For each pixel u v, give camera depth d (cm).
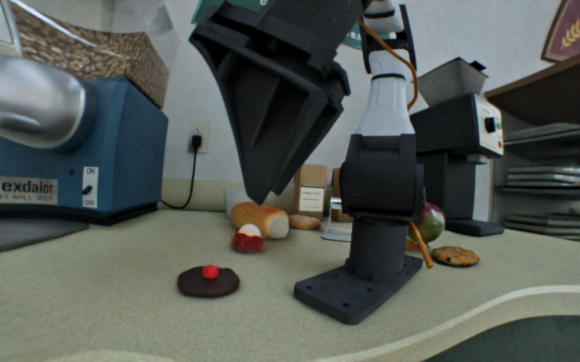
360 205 21.1
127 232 32.1
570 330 22.0
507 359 19.4
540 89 82.4
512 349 19.6
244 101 12.6
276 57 11.8
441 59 93.7
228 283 18.4
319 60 9.5
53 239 20.7
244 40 10.1
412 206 18.1
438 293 18.6
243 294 18.3
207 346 10.8
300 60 11.4
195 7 66.1
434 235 32.0
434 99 68.0
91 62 31.7
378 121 21.8
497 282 18.4
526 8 113.7
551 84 79.2
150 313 12.7
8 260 15.4
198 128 69.2
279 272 24.2
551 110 99.9
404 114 21.2
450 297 17.3
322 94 9.8
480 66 49.6
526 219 84.4
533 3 114.7
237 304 16.4
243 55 10.5
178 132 68.4
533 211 121.9
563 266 23.8
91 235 26.0
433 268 26.2
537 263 24.0
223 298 17.1
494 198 103.7
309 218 51.4
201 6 66.2
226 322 13.8
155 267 21.0
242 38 10.1
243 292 18.6
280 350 11.4
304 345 12.0
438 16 94.6
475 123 47.9
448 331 12.8
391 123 21.0
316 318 15.3
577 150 93.3
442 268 25.9
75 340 8.3
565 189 74.2
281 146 12.4
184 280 17.7
